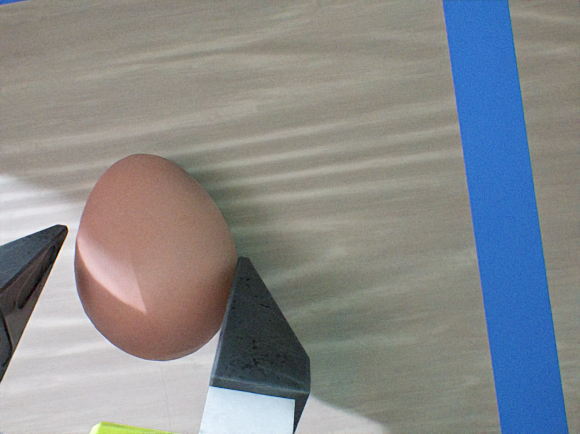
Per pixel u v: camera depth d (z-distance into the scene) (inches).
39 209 8.48
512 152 8.23
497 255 8.21
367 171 8.31
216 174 8.40
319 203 8.33
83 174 8.47
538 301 8.17
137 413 8.36
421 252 8.26
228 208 8.38
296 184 8.35
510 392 8.16
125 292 6.05
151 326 6.17
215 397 4.79
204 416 4.62
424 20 8.33
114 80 8.48
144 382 8.37
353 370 8.26
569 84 8.23
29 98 8.53
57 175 8.48
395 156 8.30
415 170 8.29
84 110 8.49
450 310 8.23
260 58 8.41
